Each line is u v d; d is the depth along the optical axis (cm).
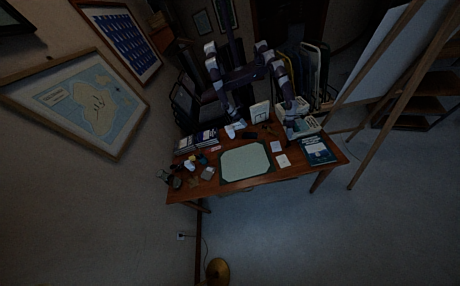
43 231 43.6
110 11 99.8
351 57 253.6
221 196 162.4
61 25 65.0
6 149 40.5
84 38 75.6
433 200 97.4
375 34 53.9
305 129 90.4
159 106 137.0
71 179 55.1
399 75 72.7
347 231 105.6
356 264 92.5
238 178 91.2
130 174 84.5
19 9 50.8
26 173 43.4
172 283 90.2
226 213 151.1
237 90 132.1
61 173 52.4
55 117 54.3
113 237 64.5
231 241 131.5
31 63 51.1
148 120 115.2
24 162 43.6
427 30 52.0
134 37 122.0
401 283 80.0
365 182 121.9
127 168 83.5
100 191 64.9
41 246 42.2
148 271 76.5
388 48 59.1
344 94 84.4
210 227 147.1
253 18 223.6
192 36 308.5
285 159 88.0
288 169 83.1
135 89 108.5
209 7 232.0
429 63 51.0
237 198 157.8
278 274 104.4
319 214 120.0
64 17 67.2
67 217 50.6
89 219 57.3
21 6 51.5
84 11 78.4
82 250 52.0
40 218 43.8
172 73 188.9
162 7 232.3
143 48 132.2
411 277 79.9
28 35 51.9
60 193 50.5
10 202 38.7
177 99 132.3
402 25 49.1
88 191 59.9
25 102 46.6
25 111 45.4
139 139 99.8
